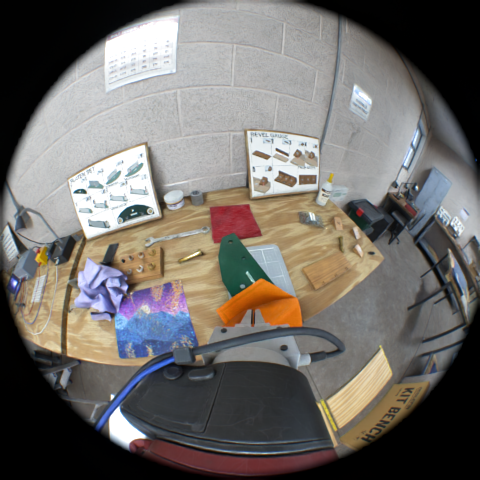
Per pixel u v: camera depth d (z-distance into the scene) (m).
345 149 0.710
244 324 0.139
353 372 0.633
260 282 0.346
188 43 0.143
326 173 0.836
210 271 0.385
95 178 0.337
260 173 0.582
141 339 0.233
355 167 0.873
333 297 0.337
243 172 0.663
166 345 0.238
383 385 0.389
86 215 0.371
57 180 0.237
